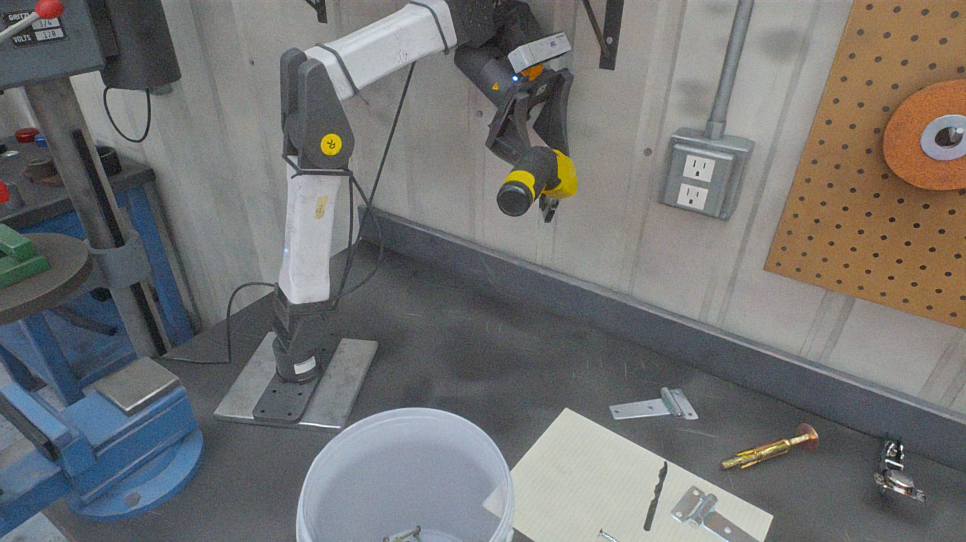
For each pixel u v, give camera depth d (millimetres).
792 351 878
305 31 1138
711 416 858
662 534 699
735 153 747
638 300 963
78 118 1126
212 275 1876
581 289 999
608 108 863
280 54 1209
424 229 1156
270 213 1513
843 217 730
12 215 1443
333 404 851
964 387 766
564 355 967
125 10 1102
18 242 1094
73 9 1027
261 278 1716
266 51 1229
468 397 885
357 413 856
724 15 722
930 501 741
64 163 1143
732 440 821
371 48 698
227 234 1694
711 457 796
